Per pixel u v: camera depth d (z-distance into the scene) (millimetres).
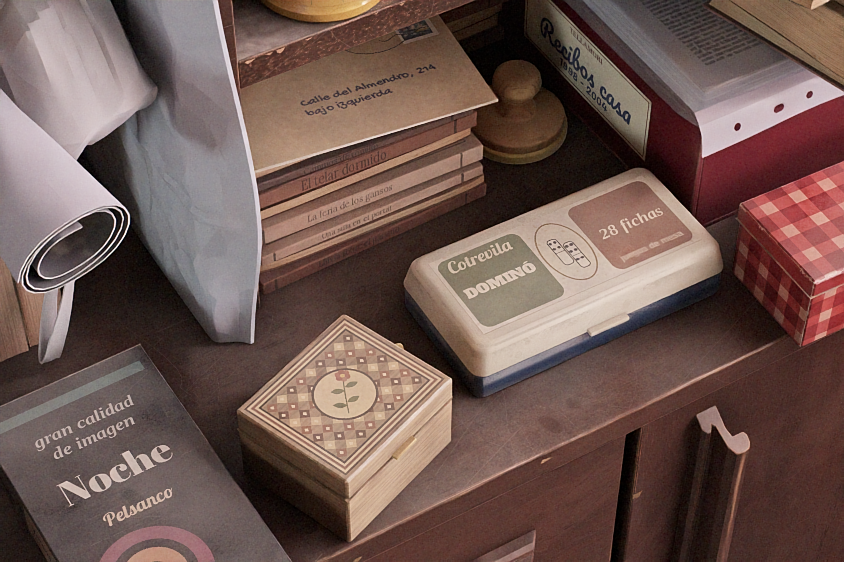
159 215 1163
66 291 1115
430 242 1240
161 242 1194
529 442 1127
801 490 1368
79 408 1103
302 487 1073
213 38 988
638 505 1252
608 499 1225
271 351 1176
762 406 1253
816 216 1168
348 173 1199
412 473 1102
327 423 1063
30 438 1088
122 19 1063
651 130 1234
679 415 1202
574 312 1144
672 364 1168
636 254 1172
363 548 1084
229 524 1047
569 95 1319
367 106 1186
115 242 978
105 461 1077
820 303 1152
